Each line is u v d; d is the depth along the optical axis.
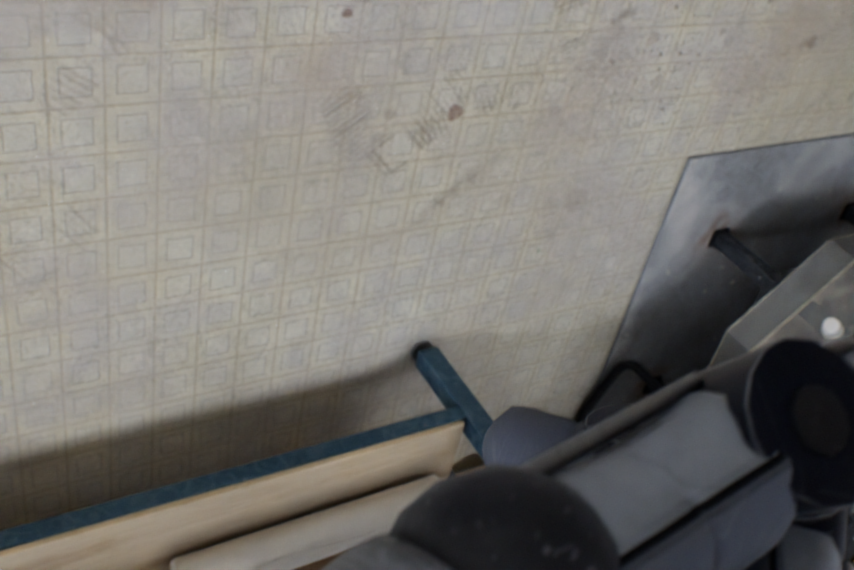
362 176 1.547
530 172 1.740
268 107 1.378
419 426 1.704
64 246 1.353
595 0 1.562
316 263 1.616
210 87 1.312
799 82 1.978
